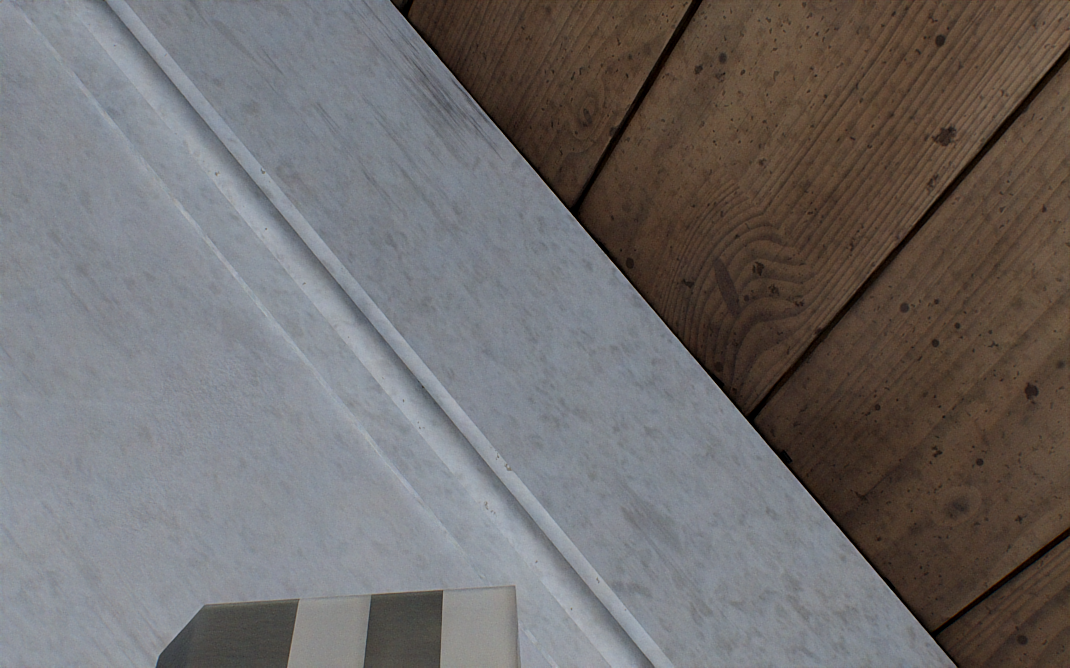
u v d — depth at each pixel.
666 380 1.615
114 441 1.532
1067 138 1.240
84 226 1.585
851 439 1.539
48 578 1.488
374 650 0.102
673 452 1.595
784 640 1.561
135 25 1.630
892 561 1.579
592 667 1.536
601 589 1.549
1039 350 1.348
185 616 1.499
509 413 1.579
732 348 1.589
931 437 1.471
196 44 1.631
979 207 1.322
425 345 1.584
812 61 1.364
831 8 1.327
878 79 1.329
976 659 1.566
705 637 1.550
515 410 1.581
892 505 1.544
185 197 1.600
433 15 1.652
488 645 0.102
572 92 1.571
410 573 1.544
